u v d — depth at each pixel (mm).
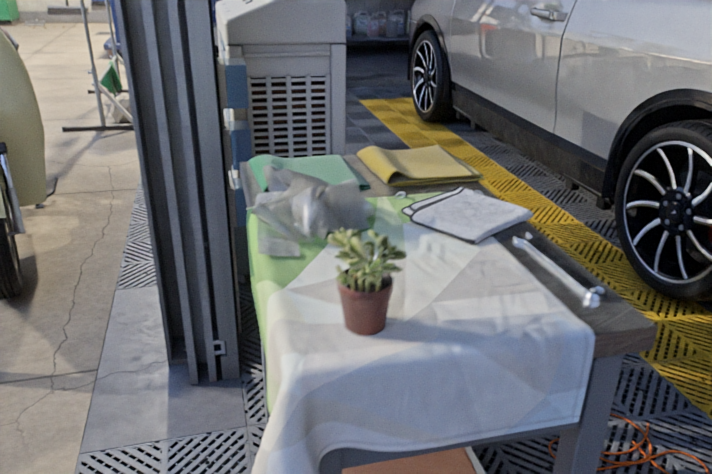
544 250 887
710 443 1594
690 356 1881
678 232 2102
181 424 1576
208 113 1415
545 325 714
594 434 807
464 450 1238
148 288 2194
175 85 1459
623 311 751
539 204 2994
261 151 1996
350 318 683
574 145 2662
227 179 1719
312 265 844
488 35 3274
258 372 1771
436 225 961
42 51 6830
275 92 1926
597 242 2605
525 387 702
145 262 2373
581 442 808
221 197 1508
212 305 1882
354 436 689
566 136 2711
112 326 1974
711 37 1911
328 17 1850
